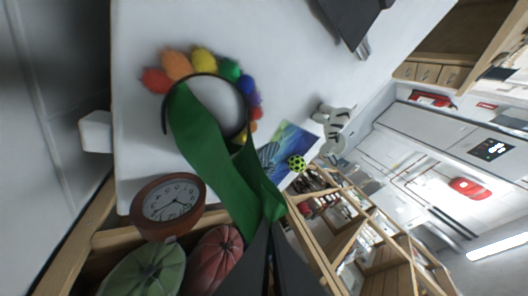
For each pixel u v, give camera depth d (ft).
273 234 0.183
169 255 0.997
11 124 0.398
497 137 4.973
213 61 0.461
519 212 5.157
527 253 3.838
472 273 4.436
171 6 0.369
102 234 0.854
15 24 0.343
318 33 0.614
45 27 0.419
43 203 0.583
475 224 5.926
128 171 0.650
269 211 0.229
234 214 0.263
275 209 0.226
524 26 1.666
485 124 5.315
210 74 0.488
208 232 1.435
